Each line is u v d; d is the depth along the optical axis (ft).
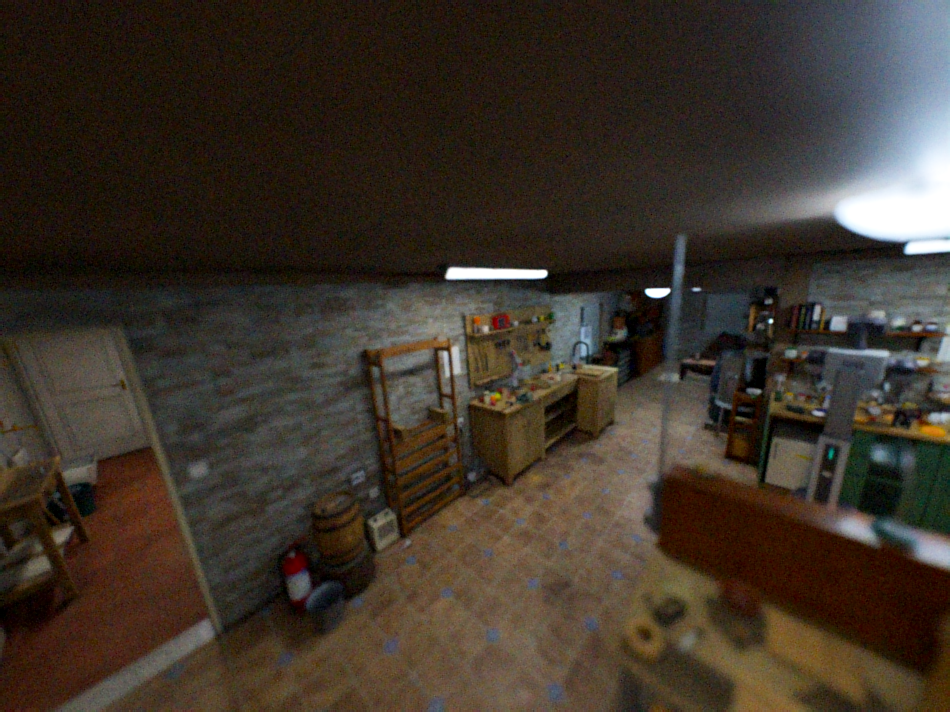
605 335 21.022
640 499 10.216
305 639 6.522
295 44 0.782
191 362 5.919
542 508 10.036
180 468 5.970
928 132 1.479
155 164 1.395
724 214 3.124
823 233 5.009
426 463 10.559
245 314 6.447
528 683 5.604
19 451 11.001
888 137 1.511
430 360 10.174
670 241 5.015
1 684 6.005
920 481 7.783
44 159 1.298
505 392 12.577
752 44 0.862
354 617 6.919
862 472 8.419
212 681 5.878
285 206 2.111
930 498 7.734
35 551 8.175
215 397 6.240
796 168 1.884
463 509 10.178
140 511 10.921
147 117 1.049
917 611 3.538
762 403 11.218
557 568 7.870
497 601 7.109
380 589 7.549
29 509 7.092
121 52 0.779
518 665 5.882
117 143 1.203
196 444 6.109
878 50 0.911
